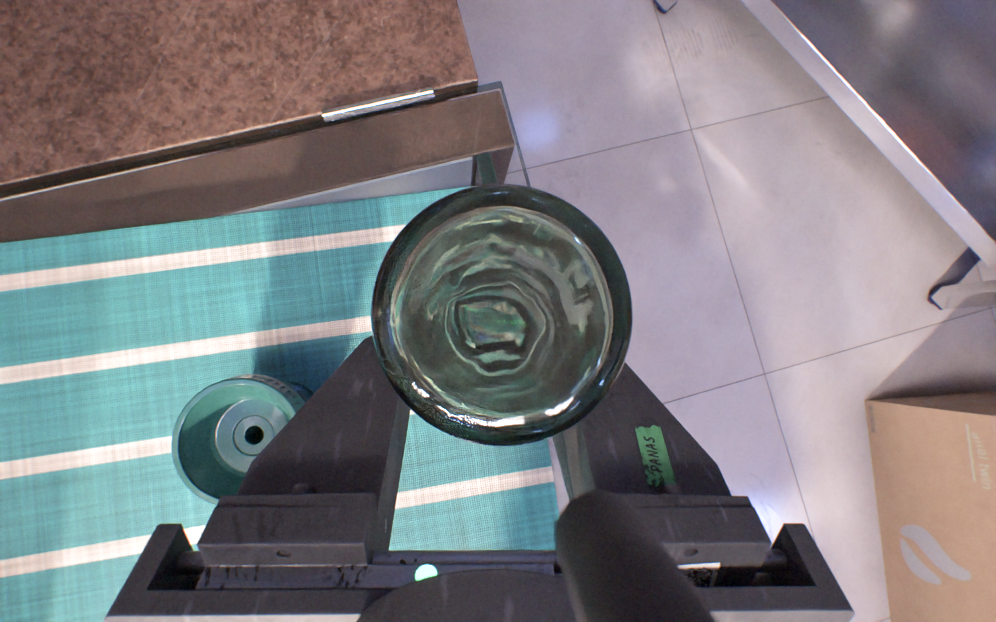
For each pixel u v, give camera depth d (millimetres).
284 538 112
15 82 324
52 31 328
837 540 1224
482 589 95
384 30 345
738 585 124
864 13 1066
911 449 1135
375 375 165
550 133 1255
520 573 98
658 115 1280
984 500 982
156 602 106
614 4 1296
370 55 343
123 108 327
